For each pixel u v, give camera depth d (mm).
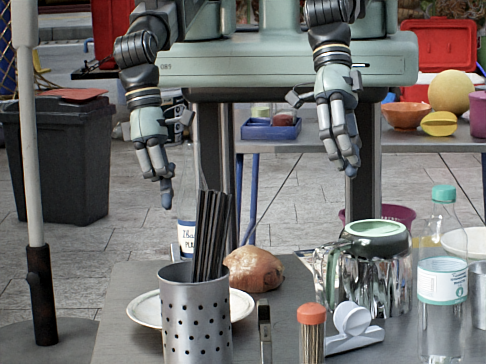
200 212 1346
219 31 2126
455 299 1329
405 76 2058
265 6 2191
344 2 1607
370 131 2360
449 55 5710
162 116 1694
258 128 2878
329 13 1596
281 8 2190
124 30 5752
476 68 6025
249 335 1472
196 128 2377
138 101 1673
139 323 1513
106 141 4038
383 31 2109
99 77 5708
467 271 1340
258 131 2880
